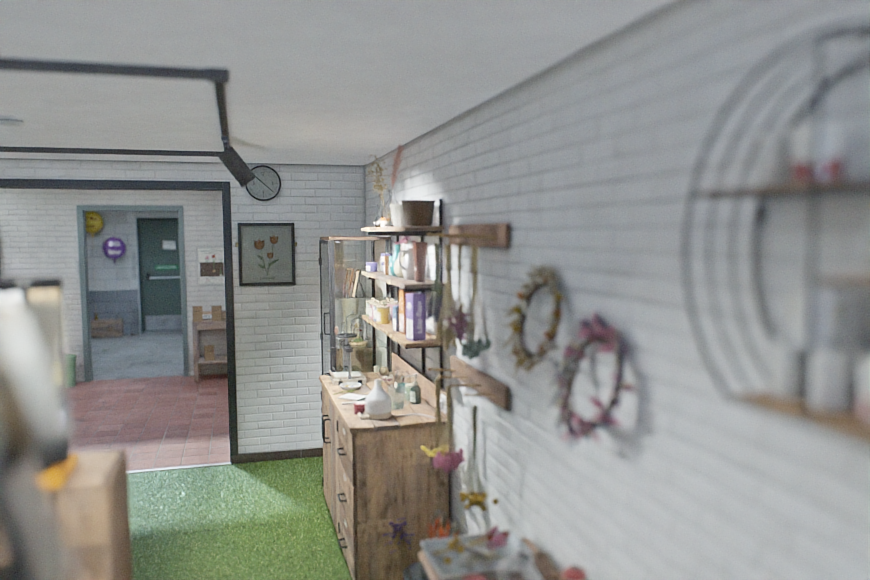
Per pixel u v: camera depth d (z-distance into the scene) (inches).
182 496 196.53
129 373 367.81
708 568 64.03
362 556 138.57
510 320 109.02
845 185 42.87
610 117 78.44
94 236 499.68
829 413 44.95
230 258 218.69
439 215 142.67
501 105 110.30
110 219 501.53
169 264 521.69
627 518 77.22
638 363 74.31
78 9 68.29
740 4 57.99
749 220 57.65
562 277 91.15
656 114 69.87
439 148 144.29
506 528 113.19
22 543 34.68
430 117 133.66
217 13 69.75
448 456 125.22
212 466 221.25
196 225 355.39
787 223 53.72
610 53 78.09
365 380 174.79
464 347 111.27
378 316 167.38
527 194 101.72
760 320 56.76
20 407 34.24
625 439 77.46
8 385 34.12
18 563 34.71
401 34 77.49
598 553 83.98
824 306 46.09
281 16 70.83
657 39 69.47
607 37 78.65
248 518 181.64
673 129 67.22
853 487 48.61
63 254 340.31
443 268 144.74
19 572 34.79
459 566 93.08
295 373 227.16
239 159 150.61
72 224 340.34
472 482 111.74
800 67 52.04
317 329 227.95
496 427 116.38
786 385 47.37
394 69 94.12
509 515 111.87
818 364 44.55
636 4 67.64
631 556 76.94
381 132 153.39
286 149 183.75
